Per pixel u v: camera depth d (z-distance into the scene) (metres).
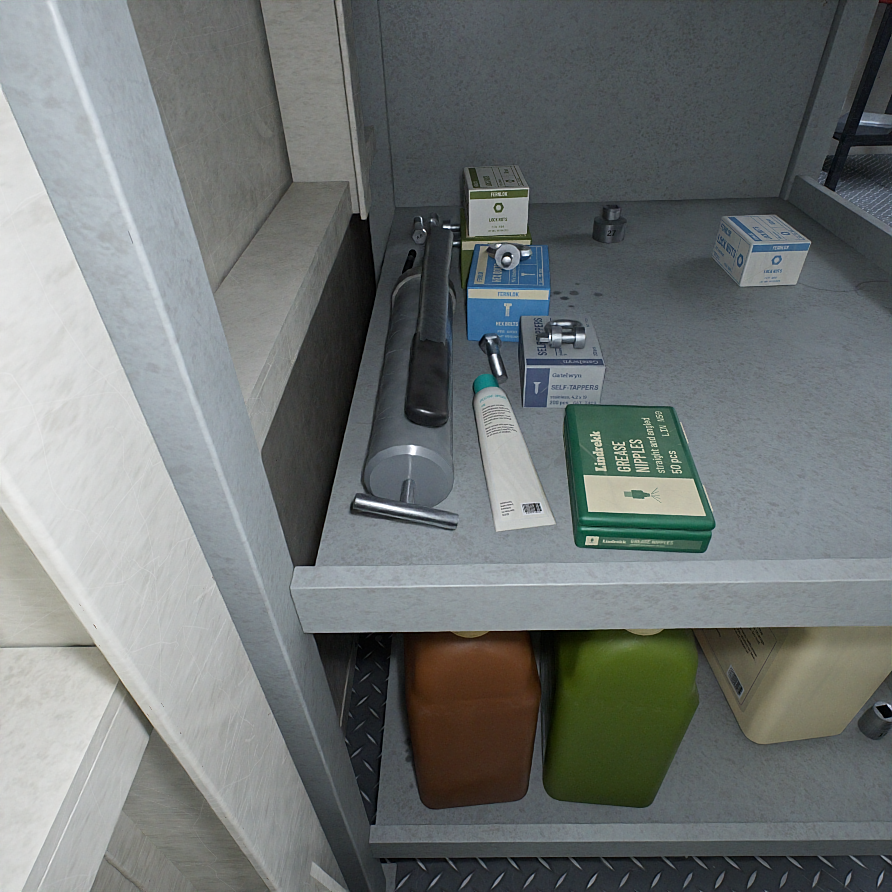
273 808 0.268
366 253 1.057
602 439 0.410
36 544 0.126
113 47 0.160
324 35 0.503
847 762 0.620
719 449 0.442
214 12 0.404
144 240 0.174
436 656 0.443
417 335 0.432
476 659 0.440
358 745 0.775
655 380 0.515
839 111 0.797
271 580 0.284
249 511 0.256
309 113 0.540
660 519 0.352
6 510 0.119
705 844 0.544
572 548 0.372
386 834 0.549
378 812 0.595
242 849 0.241
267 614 0.284
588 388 0.473
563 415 0.480
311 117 0.542
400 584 0.311
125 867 0.274
